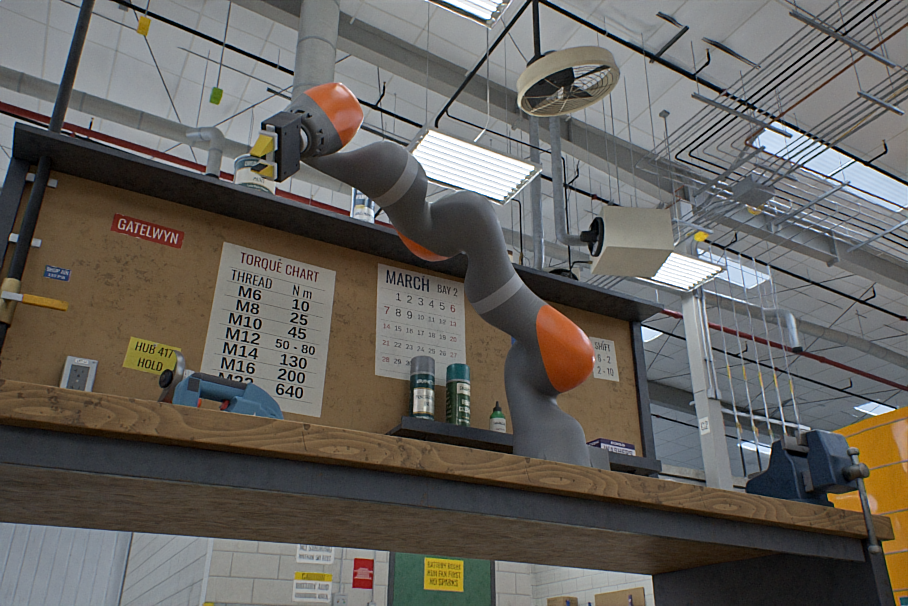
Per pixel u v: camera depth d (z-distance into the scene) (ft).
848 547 5.709
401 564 24.777
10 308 5.550
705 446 32.435
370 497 4.089
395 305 7.301
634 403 8.301
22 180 6.055
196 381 4.655
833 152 37.214
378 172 5.562
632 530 4.833
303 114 5.032
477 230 5.970
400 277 7.449
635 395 8.352
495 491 4.465
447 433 6.640
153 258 6.362
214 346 6.323
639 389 8.346
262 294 6.693
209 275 6.534
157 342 6.124
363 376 6.862
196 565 23.715
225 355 6.338
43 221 6.062
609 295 8.156
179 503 4.831
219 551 22.408
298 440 3.914
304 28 27.067
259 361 6.455
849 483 5.740
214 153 29.704
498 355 7.668
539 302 6.274
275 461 3.921
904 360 49.081
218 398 4.771
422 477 4.276
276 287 6.781
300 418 6.442
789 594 6.247
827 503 5.884
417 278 7.541
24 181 6.060
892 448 21.188
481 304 6.197
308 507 4.972
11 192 5.982
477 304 6.224
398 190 5.644
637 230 27.327
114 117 29.871
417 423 6.536
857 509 21.440
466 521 5.394
